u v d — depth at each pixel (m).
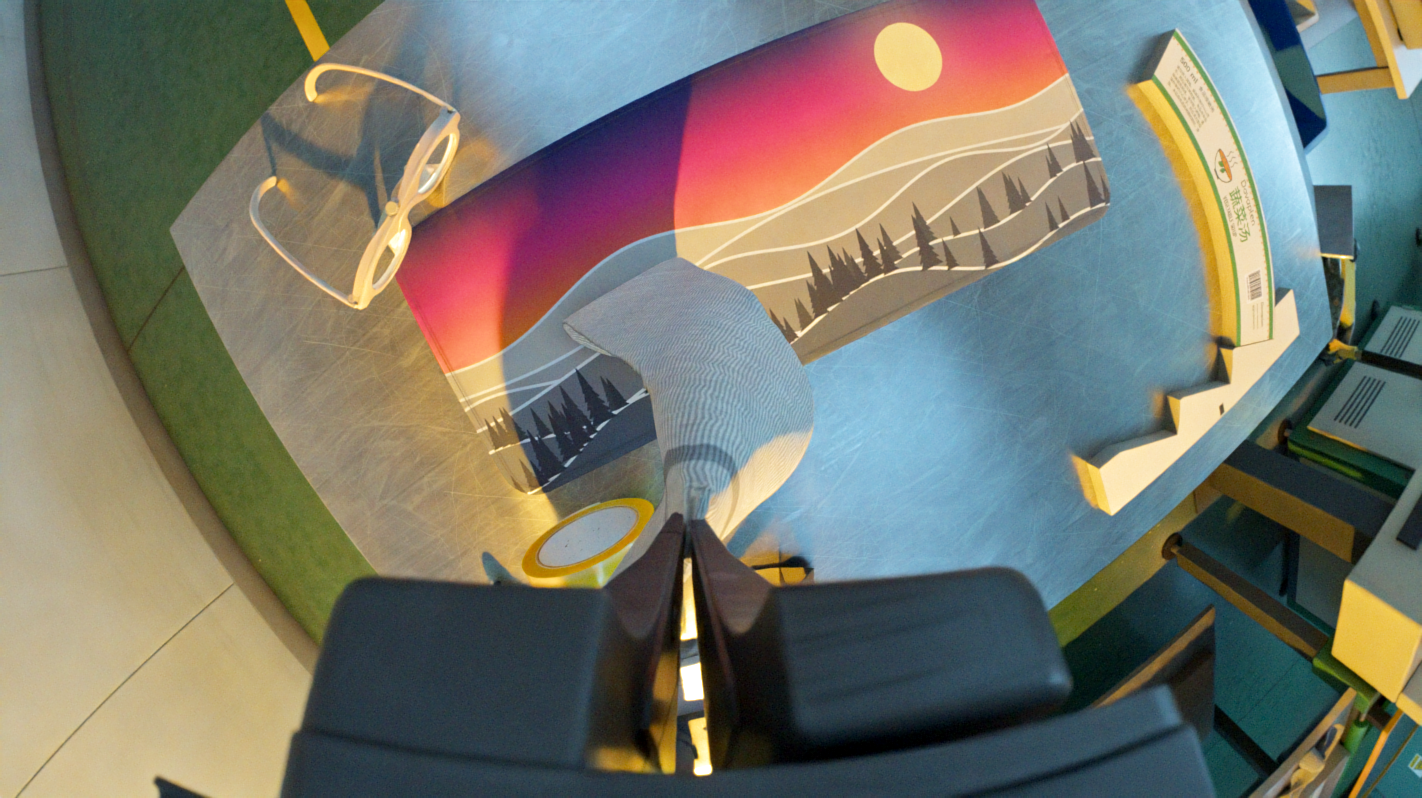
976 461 0.451
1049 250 0.411
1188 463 0.475
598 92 0.361
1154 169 0.398
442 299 0.387
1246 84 0.377
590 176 0.375
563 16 0.344
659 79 0.362
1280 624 0.968
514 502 0.431
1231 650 1.713
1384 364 1.007
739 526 0.449
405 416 0.407
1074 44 0.367
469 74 0.349
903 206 0.394
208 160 1.011
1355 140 1.184
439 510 0.428
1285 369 0.462
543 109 0.361
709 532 0.123
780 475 0.223
